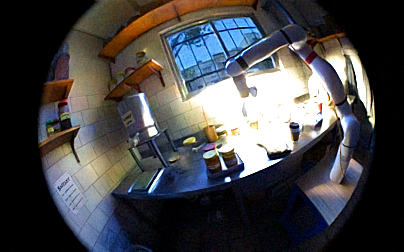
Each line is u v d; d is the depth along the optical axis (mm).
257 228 588
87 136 445
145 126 664
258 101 907
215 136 840
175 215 870
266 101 903
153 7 386
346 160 111
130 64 784
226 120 965
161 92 890
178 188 442
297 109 757
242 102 475
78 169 274
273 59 809
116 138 792
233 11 596
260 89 872
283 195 655
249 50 288
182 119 965
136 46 720
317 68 165
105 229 213
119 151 783
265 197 747
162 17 547
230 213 743
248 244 458
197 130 995
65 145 200
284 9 296
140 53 641
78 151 322
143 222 618
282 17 522
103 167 532
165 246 560
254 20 656
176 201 1088
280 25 591
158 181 546
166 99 910
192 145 954
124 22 496
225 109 935
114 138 764
